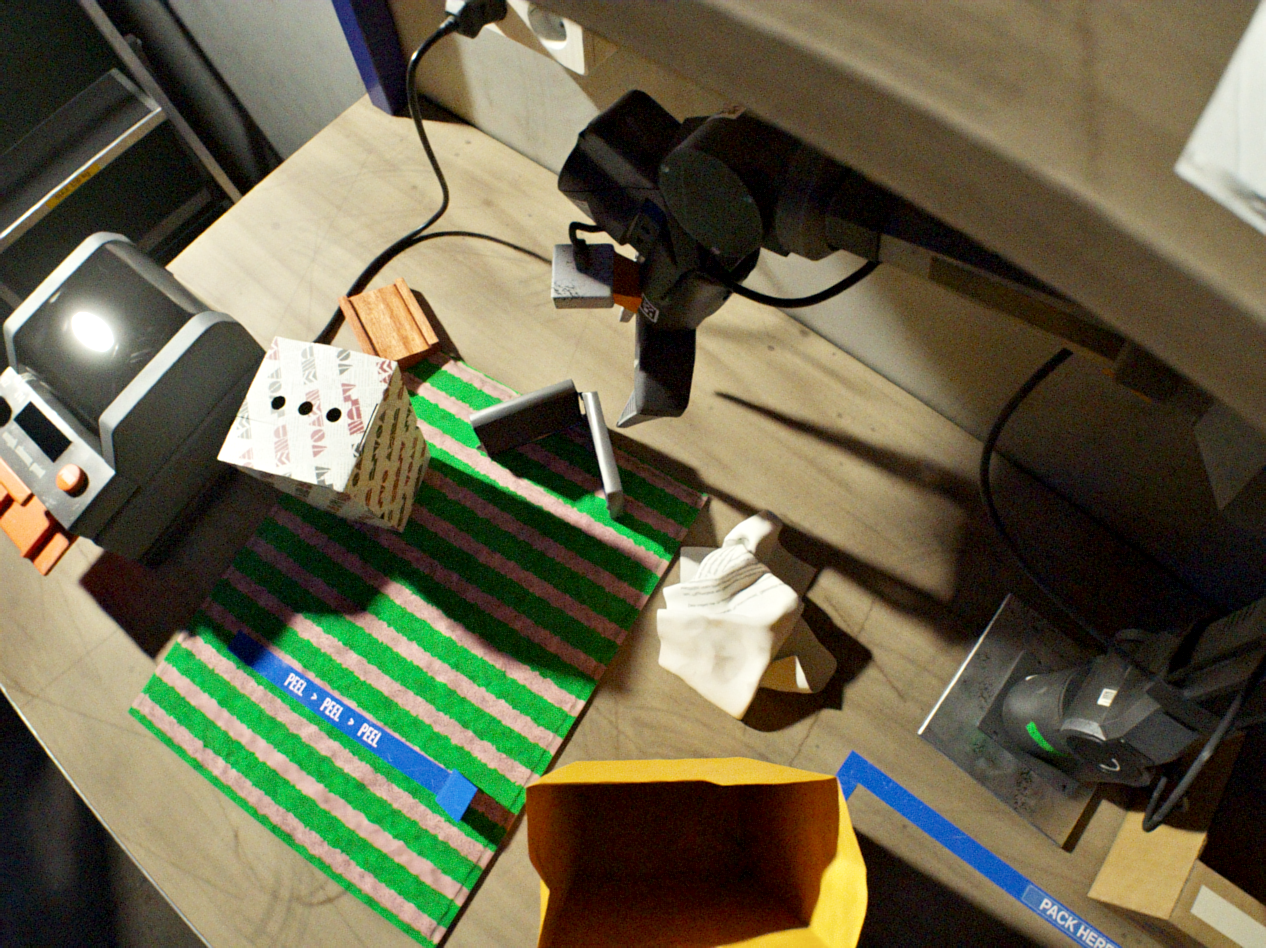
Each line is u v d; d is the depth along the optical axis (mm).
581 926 370
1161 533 557
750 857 505
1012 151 87
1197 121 89
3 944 1245
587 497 617
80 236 1583
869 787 532
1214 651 314
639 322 455
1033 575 353
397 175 755
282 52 939
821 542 602
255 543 608
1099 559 590
